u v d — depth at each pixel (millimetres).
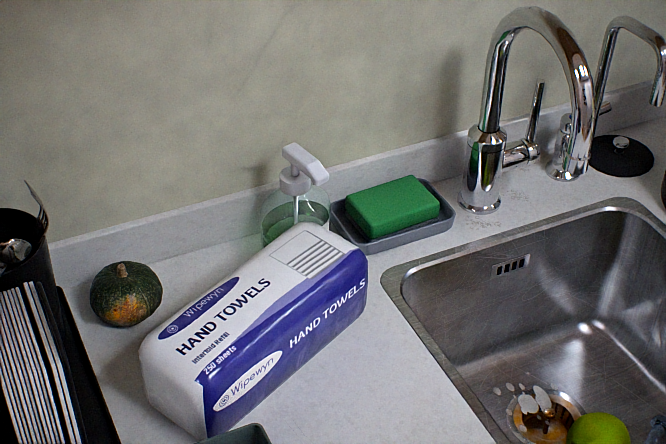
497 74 1071
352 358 999
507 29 1019
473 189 1160
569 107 1244
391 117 1138
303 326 941
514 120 1219
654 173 1239
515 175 1233
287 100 1061
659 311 1190
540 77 1203
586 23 1183
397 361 996
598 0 1169
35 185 989
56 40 909
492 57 1060
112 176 1022
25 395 808
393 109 1132
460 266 1131
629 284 1230
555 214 1176
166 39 956
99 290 1007
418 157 1183
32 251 945
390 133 1152
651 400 1205
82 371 978
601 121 1286
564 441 1157
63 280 1064
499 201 1184
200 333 895
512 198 1198
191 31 963
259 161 1093
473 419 941
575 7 1160
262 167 1100
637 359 1244
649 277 1191
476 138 1121
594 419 1098
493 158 1129
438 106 1159
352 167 1147
